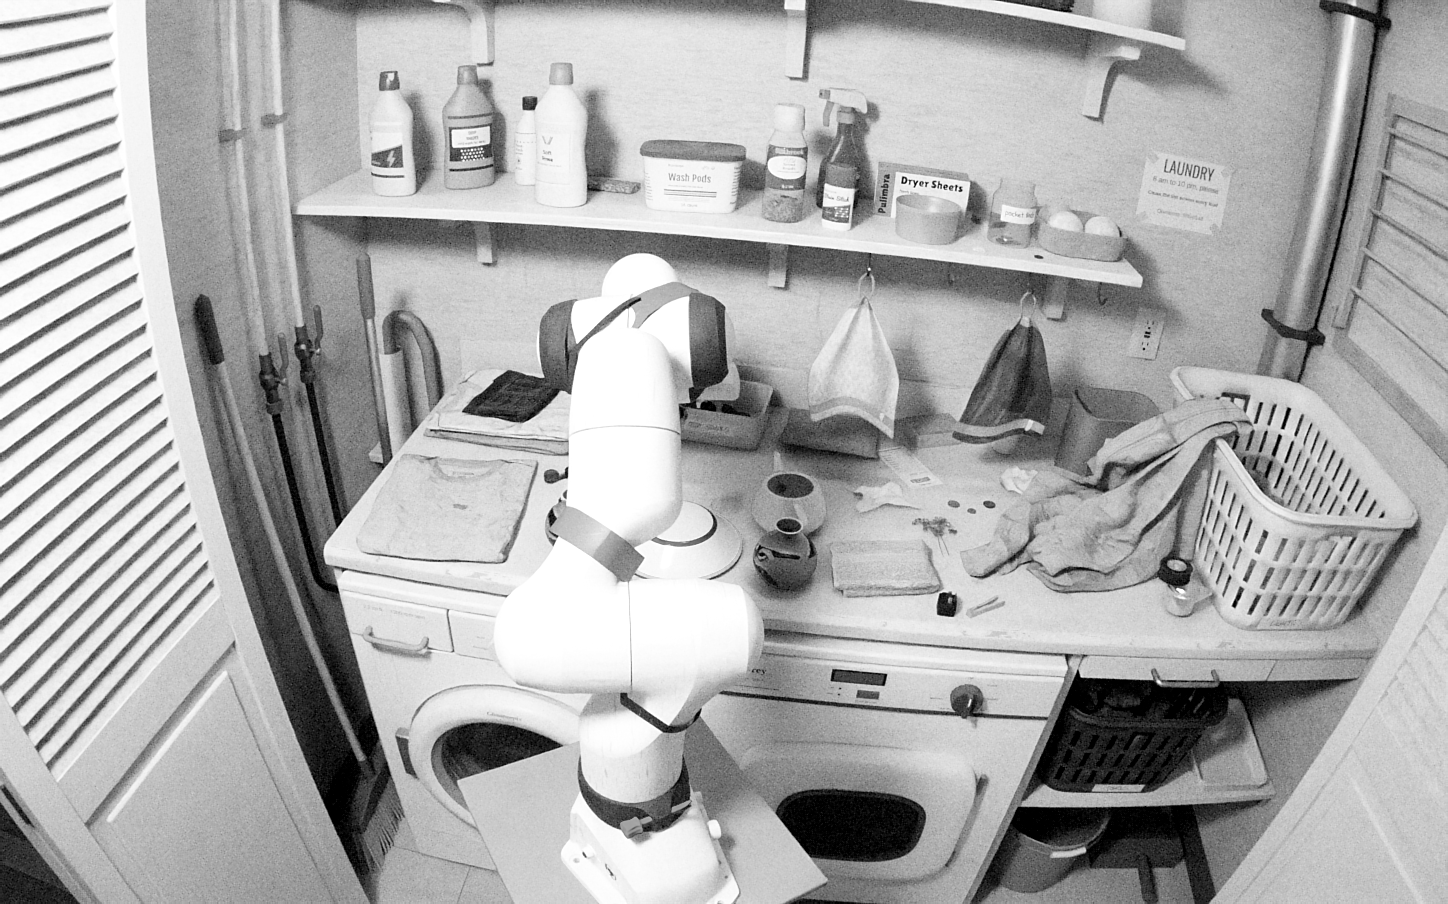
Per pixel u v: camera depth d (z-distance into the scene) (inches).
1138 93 60.49
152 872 36.26
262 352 56.57
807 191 67.45
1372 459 52.55
